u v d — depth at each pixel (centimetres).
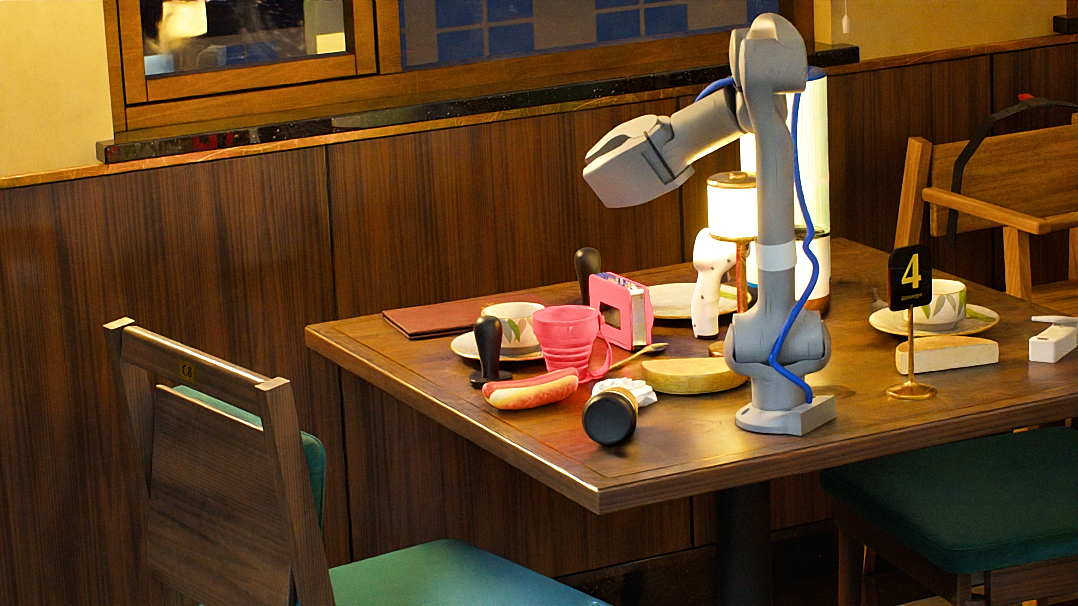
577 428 352.2
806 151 401.9
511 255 474.9
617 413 342.4
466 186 468.6
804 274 396.8
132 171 442.7
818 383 366.5
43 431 444.3
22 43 431.9
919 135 506.7
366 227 462.1
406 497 475.2
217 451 352.3
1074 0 524.5
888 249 508.6
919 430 347.3
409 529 476.6
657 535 498.8
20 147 435.0
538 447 345.3
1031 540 389.9
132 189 442.9
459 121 465.4
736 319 346.7
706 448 341.8
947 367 369.8
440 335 398.2
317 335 402.7
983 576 391.6
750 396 362.2
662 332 394.3
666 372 364.8
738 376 365.4
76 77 436.7
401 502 474.9
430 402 369.1
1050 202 502.5
